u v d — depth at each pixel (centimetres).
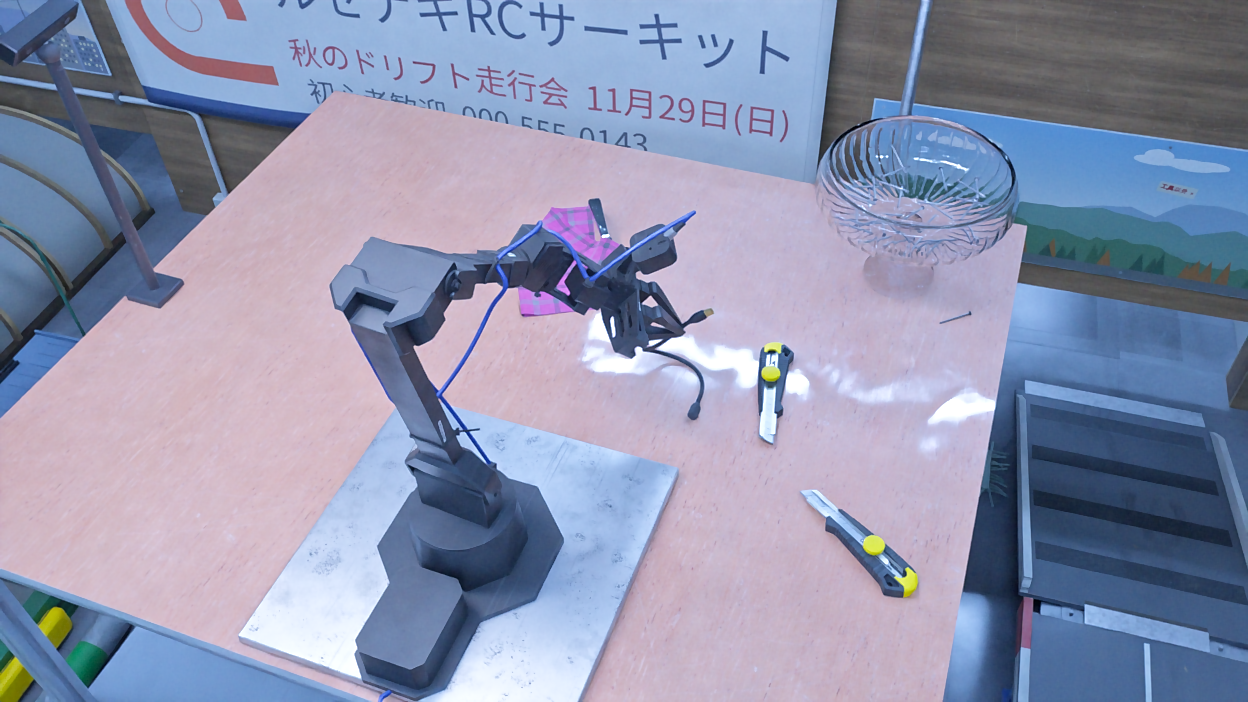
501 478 124.7
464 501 118.0
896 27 202.5
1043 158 211.8
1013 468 230.9
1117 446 228.1
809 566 127.0
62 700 164.8
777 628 121.3
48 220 272.0
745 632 121.0
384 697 113.6
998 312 156.6
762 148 226.4
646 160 184.6
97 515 134.2
